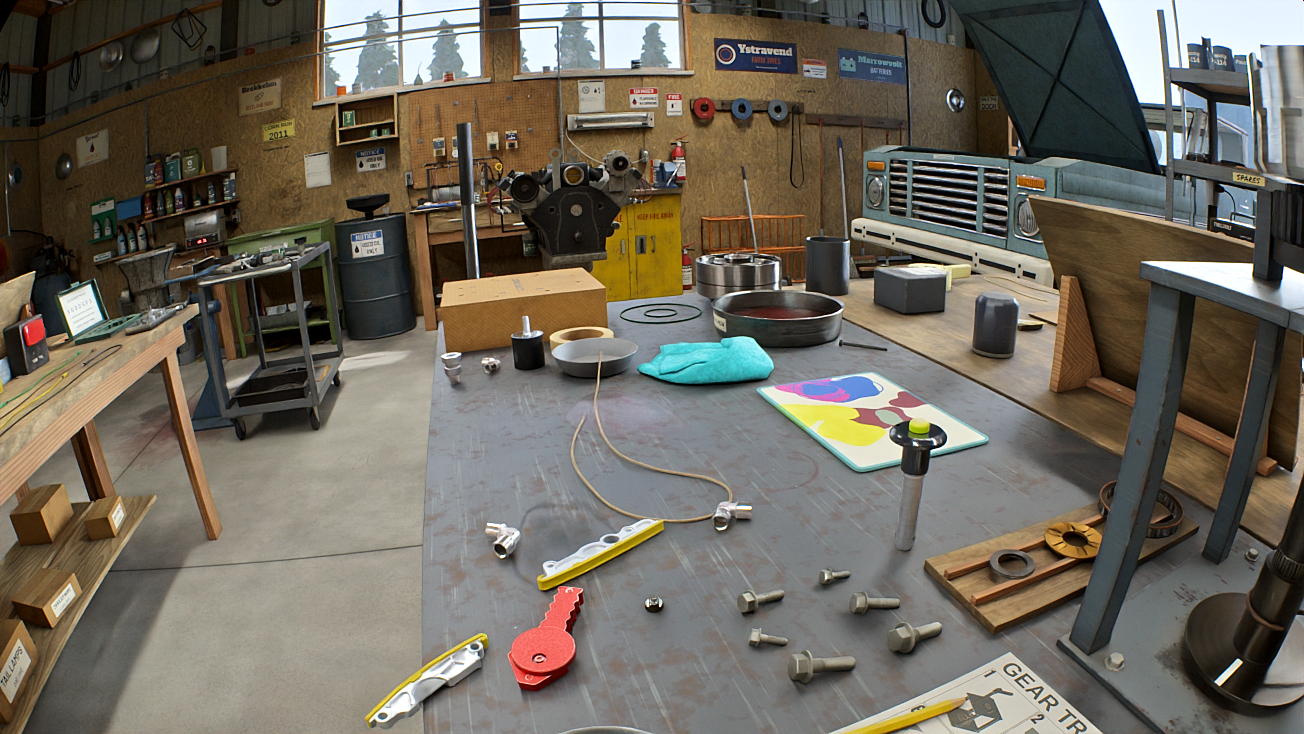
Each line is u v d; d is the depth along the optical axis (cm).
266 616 170.6
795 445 75.3
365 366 410.7
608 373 99.2
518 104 504.6
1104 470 63.5
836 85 574.2
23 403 100.4
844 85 576.2
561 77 508.8
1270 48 19.8
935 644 42.4
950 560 50.4
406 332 489.0
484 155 510.5
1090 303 83.2
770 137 573.8
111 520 164.3
